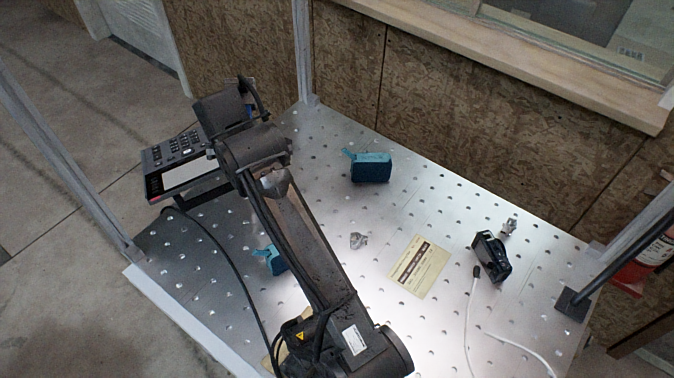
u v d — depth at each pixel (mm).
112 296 1860
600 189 1265
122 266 1946
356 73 1594
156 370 1678
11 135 2434
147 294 936
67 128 2468
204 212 1062
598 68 1086
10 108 624
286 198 478
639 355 1717
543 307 919
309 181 1121
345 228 1036
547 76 1072
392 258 988
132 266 977
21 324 1783
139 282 953
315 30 1582
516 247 1006
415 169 1146
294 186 487
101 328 1776
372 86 1586
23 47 2933
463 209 1070
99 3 2818
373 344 457
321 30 1562
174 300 929
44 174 2264
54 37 3003
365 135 1220
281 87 1959
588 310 915
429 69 1373
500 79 1238
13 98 627
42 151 706
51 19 3138
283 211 473
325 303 446
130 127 2473
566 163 1281
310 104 1287
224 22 1907
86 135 2435
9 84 607
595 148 1191
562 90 1056
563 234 1028
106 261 1961
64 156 733
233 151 467
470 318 904
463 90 1344
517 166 1405
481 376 835
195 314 907
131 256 958
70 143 2397
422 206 1075
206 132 547
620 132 1117
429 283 951
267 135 481
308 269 462
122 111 2553
